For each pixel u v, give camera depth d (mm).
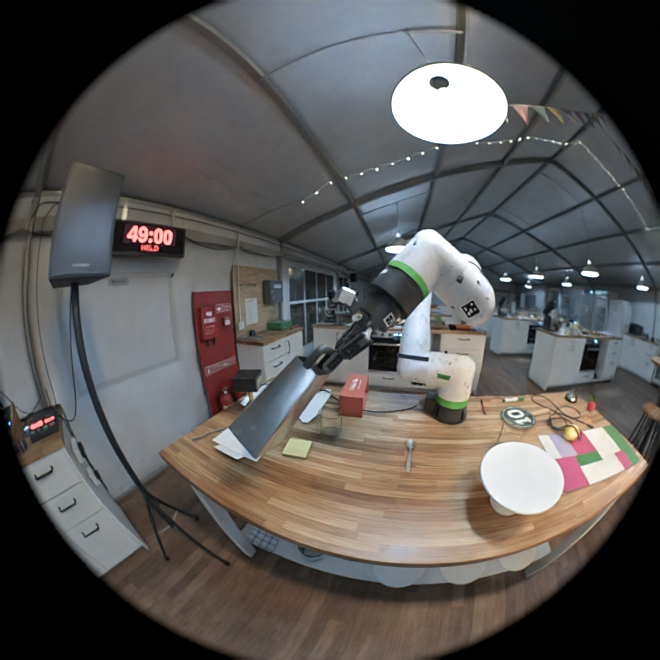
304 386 306
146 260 1066
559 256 3379
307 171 1525
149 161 627
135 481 398
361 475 456
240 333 2086
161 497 785
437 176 1949
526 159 1398
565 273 3931
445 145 1316
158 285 1199
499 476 265
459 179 2166
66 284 240
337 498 382
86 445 472
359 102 819
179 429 1347
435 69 220
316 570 563
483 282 326
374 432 644
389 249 2802
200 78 309
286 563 592
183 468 396
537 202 2390
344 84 646
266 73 454
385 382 2743
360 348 337
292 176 1526
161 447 1123
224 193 1366
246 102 615
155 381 1185
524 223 3448
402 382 2667
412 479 422
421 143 1363
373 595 385
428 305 744
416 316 740
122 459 380
